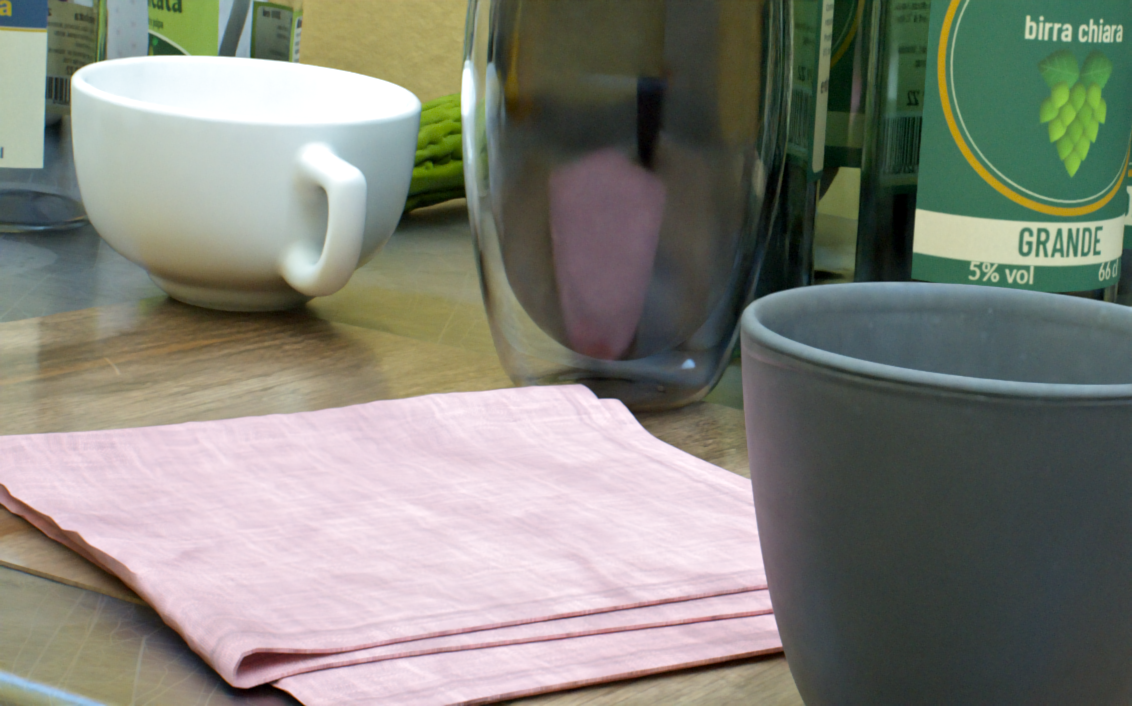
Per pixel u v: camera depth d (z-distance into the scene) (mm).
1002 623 453
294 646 502
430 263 915
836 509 456
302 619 520
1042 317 527
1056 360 525
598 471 647
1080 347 524
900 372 445
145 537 560
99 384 707
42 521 578
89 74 815
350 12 1229
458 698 493
